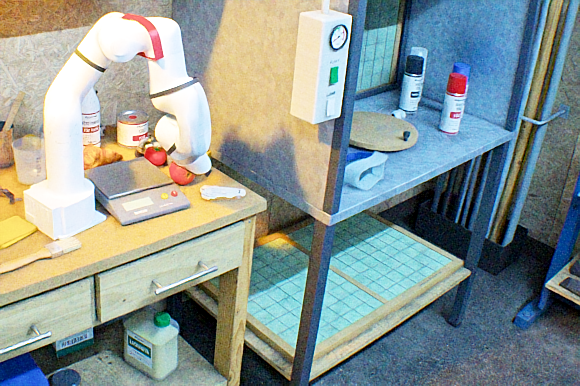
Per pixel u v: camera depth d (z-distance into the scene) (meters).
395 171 1.817
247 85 1.737
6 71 1.687
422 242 2.477
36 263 1.271
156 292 1.376
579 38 2.548
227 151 1.863
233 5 1.719
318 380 2.173
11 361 1.569
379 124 2.061
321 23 1.353
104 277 1.326
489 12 2.126
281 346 1.910
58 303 1.272
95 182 1.516
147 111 2.023
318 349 1.900
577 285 2.304
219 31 1.788
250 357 2.279
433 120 2.197
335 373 2.207
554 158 2.741
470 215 3.104
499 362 2.242
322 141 1.552
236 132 1.813
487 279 2.746
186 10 1.892
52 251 1.290
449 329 2.430
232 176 2.356
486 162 2.892
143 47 1.302
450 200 3.060
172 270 1.445
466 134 2.092
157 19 1.307
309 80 1.414
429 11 2.325
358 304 2.114
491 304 2.576
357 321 2.026
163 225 1.433
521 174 2.729
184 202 1.498
